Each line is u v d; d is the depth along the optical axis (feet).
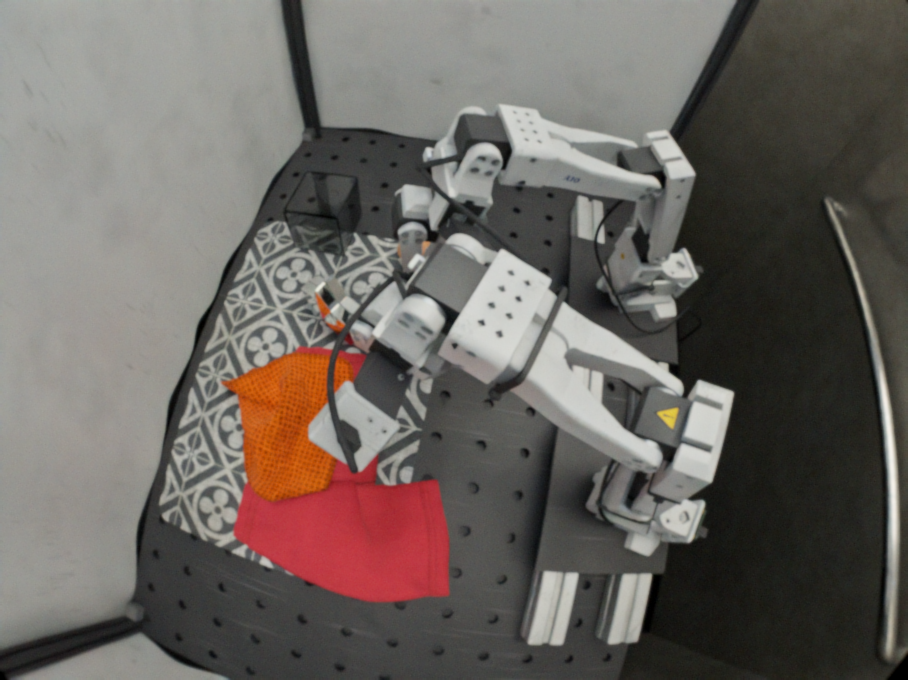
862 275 1.668
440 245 0.633
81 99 0.626
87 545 0.860
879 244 1.502
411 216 0.953
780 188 2.414
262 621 1.111
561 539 1.203
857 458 1.465
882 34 0.977
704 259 3.505
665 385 0.642
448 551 1.293
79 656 0.613
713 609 2.268
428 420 1.505
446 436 1.484
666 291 1.518
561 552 1.184
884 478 1.098
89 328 0.910
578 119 1.822
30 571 0.572
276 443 1.314
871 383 1.489
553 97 1.740
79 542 0.823
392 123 2.096
